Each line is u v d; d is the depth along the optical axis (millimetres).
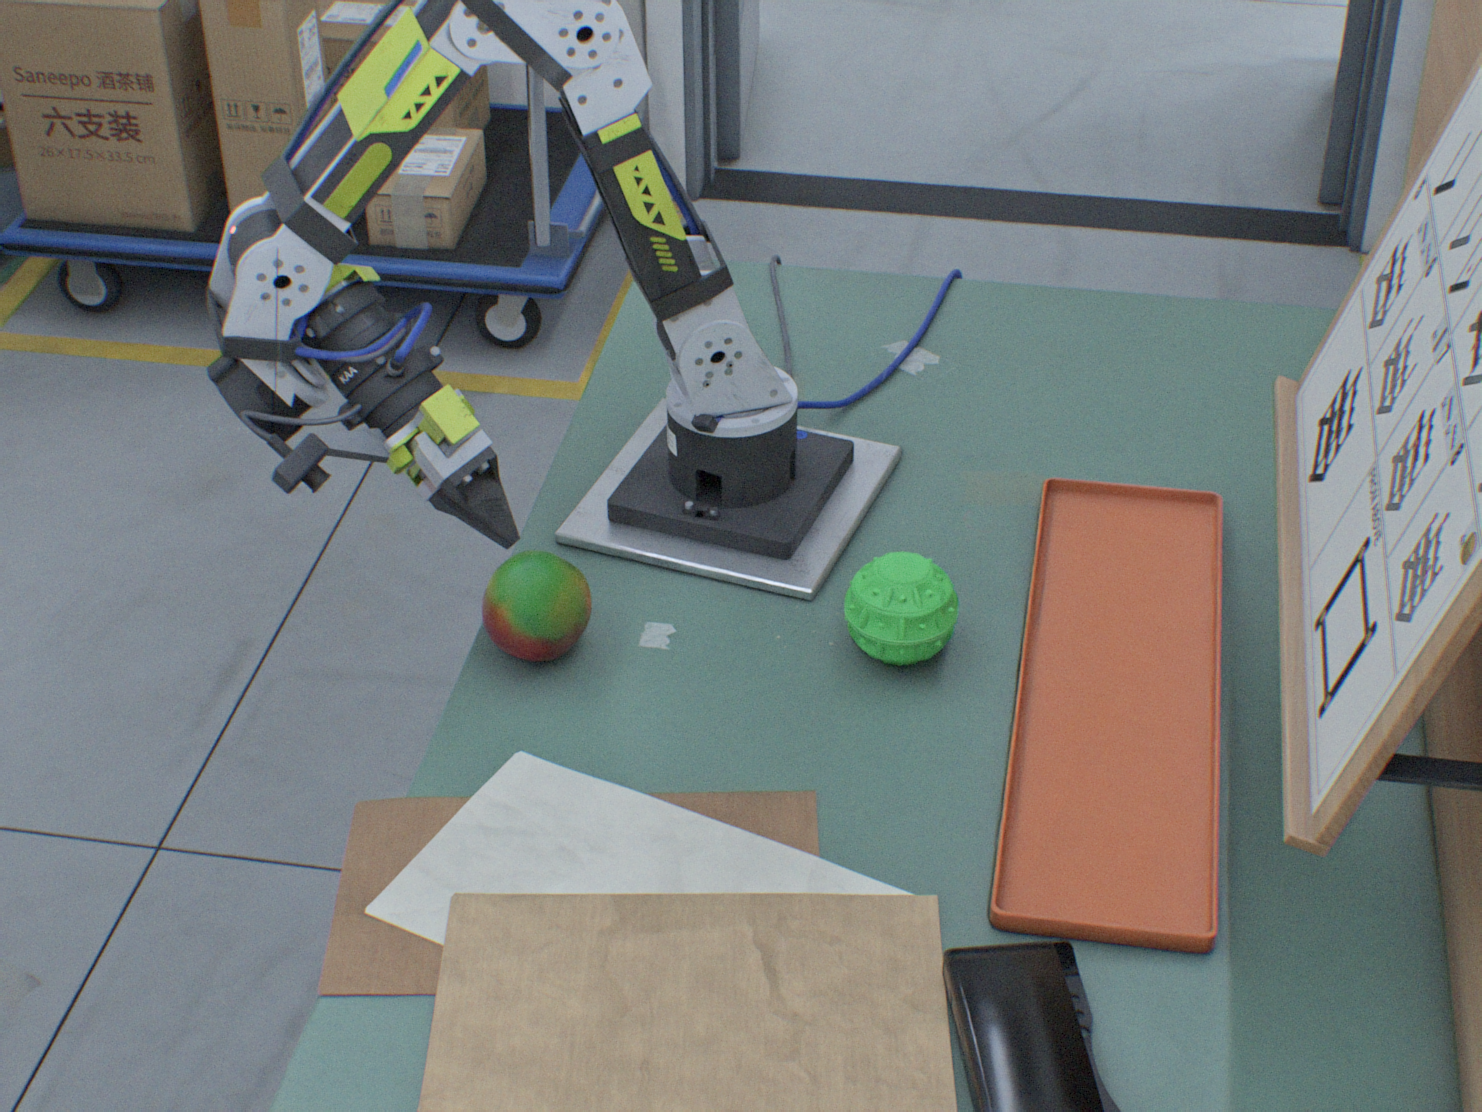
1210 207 3823
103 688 2801
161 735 2728
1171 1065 1260
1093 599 1600
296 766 2682
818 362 1869
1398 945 1333
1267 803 1433
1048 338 1899
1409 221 1422
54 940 2452
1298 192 3867
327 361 1510
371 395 1500
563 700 1519
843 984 1306
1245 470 1738
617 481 1711
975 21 4463
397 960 1325
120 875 2534
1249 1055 1265
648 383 1844
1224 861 1391
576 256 3380
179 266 3406
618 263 3673
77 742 2718
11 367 3419
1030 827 1411
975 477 1732
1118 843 1399
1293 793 1212
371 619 2912
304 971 2415
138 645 2870
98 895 2508
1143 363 1866
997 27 4439
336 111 1469
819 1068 1256
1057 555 1643
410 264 3344
